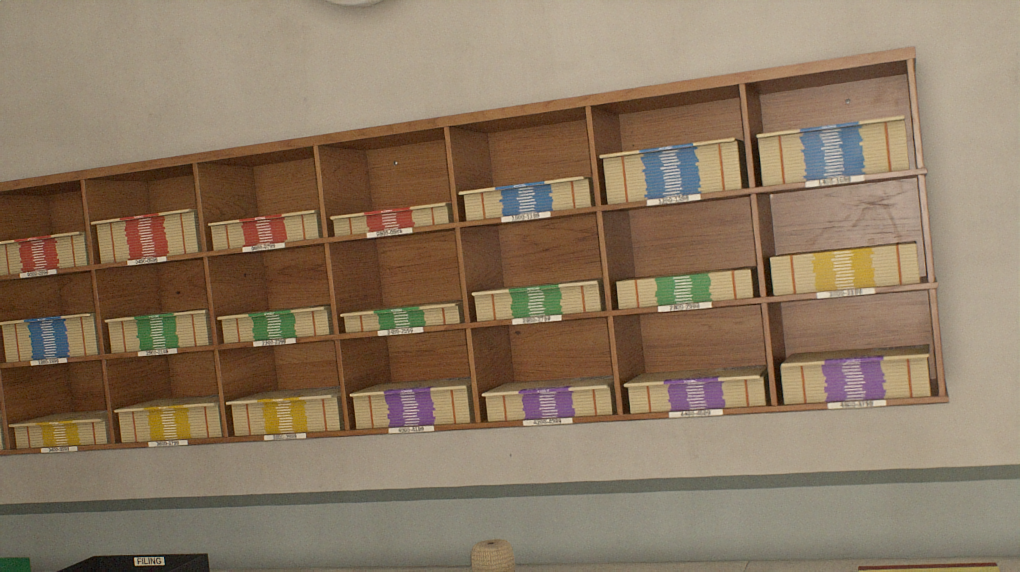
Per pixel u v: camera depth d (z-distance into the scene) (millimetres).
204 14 2371
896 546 2009
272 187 2330
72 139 2490
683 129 2065
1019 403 1933
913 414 1987
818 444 2040
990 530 1960
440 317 2025
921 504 1992
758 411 1856
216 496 2432
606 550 2173
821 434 2037
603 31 2115
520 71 2169
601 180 1937
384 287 2266
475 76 2197
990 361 1944
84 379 2500
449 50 2210
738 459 2085
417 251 2240
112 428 2247
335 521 2348
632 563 2144
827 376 1827
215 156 2137
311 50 2301
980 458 1958
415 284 2245
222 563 2437
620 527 2162
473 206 1993
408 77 2240
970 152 1934
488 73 2189
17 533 2600
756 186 1855
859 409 2014
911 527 1999
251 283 2293
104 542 2528
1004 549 1955
